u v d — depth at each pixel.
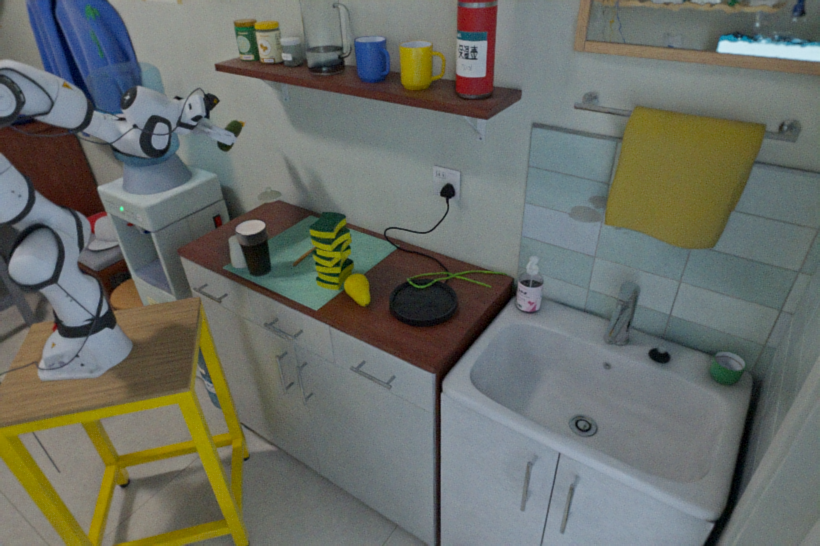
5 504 1.915
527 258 1.451
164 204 1.897
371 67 1.302
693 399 1.204
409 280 1.455
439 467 1.468
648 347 1.290
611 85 1.119
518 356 1.424
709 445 1.123
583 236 1.320
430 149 1.471
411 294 1.422
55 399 1.303
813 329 0.864
